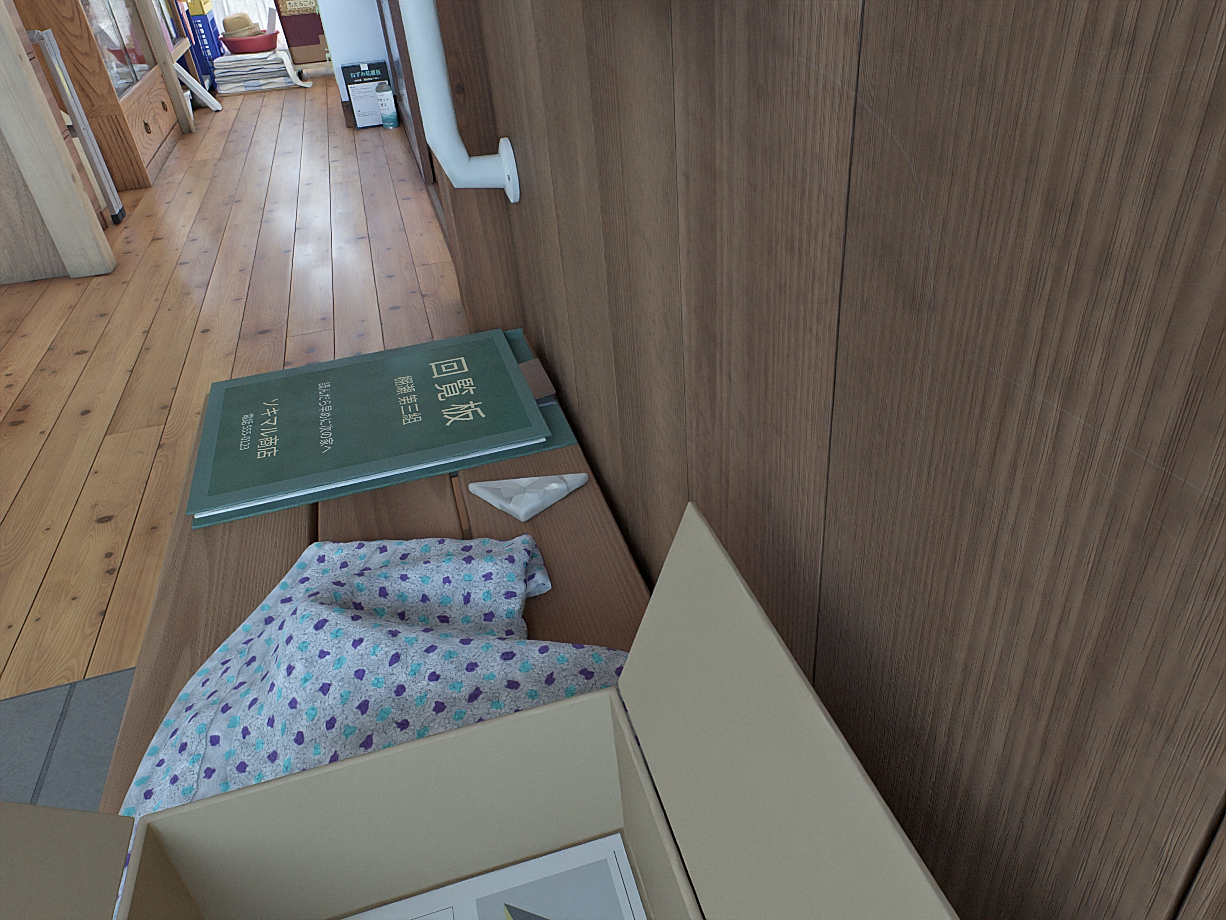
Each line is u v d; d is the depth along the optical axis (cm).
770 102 27.9
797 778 26.2
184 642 59.4
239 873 38.4
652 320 47.3
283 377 88.4
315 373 88.6
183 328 210.3
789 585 35.6
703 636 32.3
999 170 18.3
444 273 228.1
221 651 57.6
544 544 65.0
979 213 19.2
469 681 46.6
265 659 53.6
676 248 40.5
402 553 63.2
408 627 50.3
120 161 317.9
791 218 28.2
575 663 47.5
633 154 44.1
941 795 26.8
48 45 261.1
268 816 37.1
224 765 48.1
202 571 65.7
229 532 69.6
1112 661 18.3
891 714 29.0
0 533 143.8
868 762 31.7
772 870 26.8
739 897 28.3
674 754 33.4
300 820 37.8
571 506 68.8
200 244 263.8
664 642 35.2
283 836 38.0
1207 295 14.3
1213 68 13.4
